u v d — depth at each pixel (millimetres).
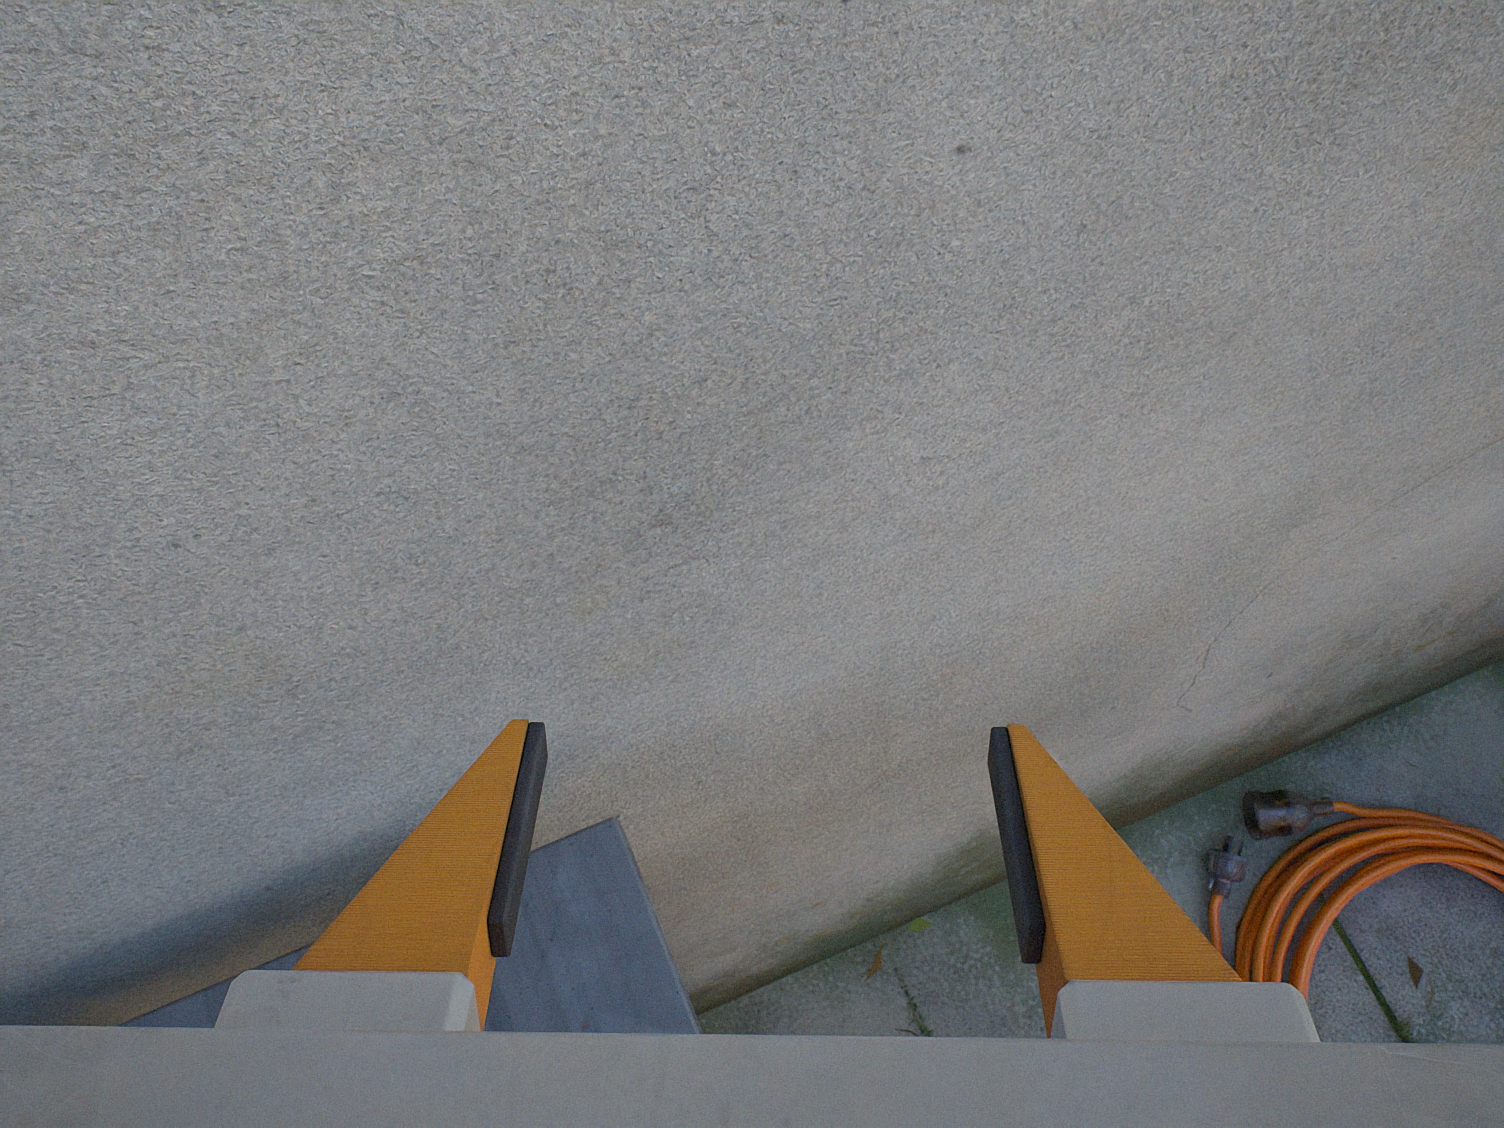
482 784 172
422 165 354
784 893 1125
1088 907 154
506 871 162
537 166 370
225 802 606
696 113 376
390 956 148
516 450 473
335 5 307
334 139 337
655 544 565
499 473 480
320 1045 122
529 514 510
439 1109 117
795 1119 116
